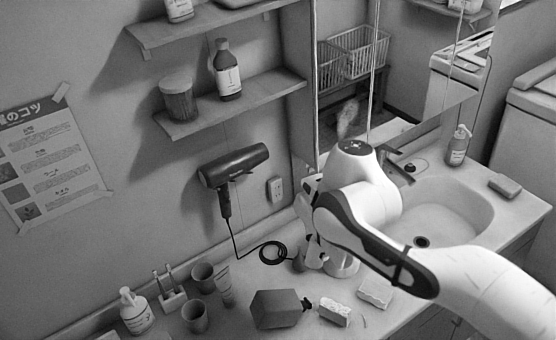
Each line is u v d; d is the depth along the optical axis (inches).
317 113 45.84
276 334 49.53
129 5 35.36
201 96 43.39
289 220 61.85
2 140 35.03
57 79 35.15
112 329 51.65
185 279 55.61
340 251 36.21
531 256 82.91
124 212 45.67
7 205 38.02
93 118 38.53
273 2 37.39
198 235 53.80
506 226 58.85
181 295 52.00
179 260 54.19
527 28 73.07
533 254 82.31
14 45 32.22
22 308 44.62
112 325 52.05
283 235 60.59
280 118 51.41
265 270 56.32
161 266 52.94
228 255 58.06
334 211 29.08
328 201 29.57
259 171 54.08
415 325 54.46
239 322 51.03
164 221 49.45
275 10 43.41
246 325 50.66
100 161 41.07
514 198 62.62
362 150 31.91
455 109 73.40
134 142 42.06
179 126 39.56
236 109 41.06
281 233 60.90
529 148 73.67
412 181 59.98
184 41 39.63
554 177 72.00
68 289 46.72
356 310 51.04
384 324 49.46
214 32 40.86
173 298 51.69
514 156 76.85
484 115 80.46
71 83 35.93
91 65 36.10
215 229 55.00
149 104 40.88
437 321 59.06
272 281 54.96
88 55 35.56
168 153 44.93
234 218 55.98
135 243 48.71
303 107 47.45
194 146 46.35
